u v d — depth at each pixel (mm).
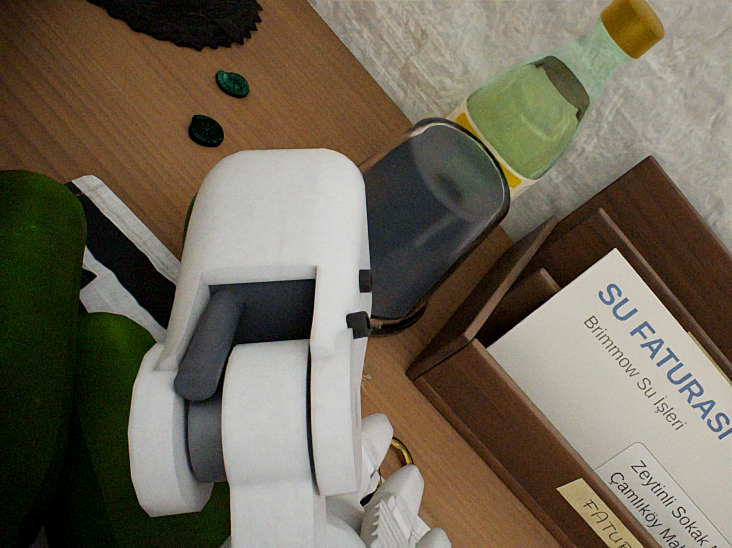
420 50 448
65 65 294
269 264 63
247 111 358
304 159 77
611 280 336
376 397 321
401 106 473
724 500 360
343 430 54
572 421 358
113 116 298
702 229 401
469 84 447
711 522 365
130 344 208
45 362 162
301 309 66
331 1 455
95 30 315
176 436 52
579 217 427
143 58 327
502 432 334
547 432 323
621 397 351
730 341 428
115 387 188
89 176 274
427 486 315
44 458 151
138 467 51
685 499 363
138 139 301
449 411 341
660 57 396
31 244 185
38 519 149
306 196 71
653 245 417
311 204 70
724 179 414
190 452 54
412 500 185
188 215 252
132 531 159
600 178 444
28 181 215
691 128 408
